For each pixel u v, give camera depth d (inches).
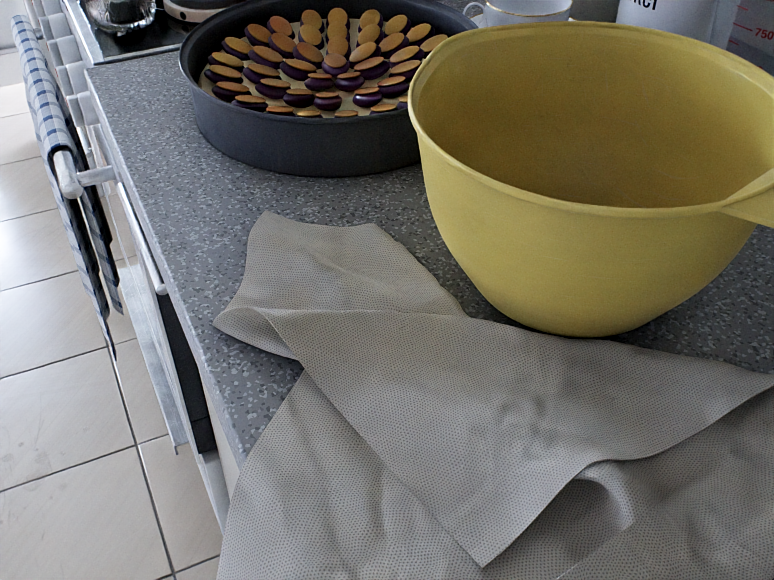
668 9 27.41
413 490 15.44
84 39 31.70
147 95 28.16
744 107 18.36
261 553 14.71
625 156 21.21
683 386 17.30
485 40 19.83
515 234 15.33
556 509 15.07
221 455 44.99
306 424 16.76
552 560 14.26
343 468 15.90
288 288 19.82
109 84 28.83
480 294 19.95
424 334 18.09
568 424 16.10
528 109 21.11
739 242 15.90
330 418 16.88
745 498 15.07
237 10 28.85
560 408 16.63
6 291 74.81
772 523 14.46
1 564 53.50
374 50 27.07
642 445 16.13
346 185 23.72
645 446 16.12
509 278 16.43
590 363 17.64
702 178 19.74
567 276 15.57
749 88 18.17
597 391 17.27
